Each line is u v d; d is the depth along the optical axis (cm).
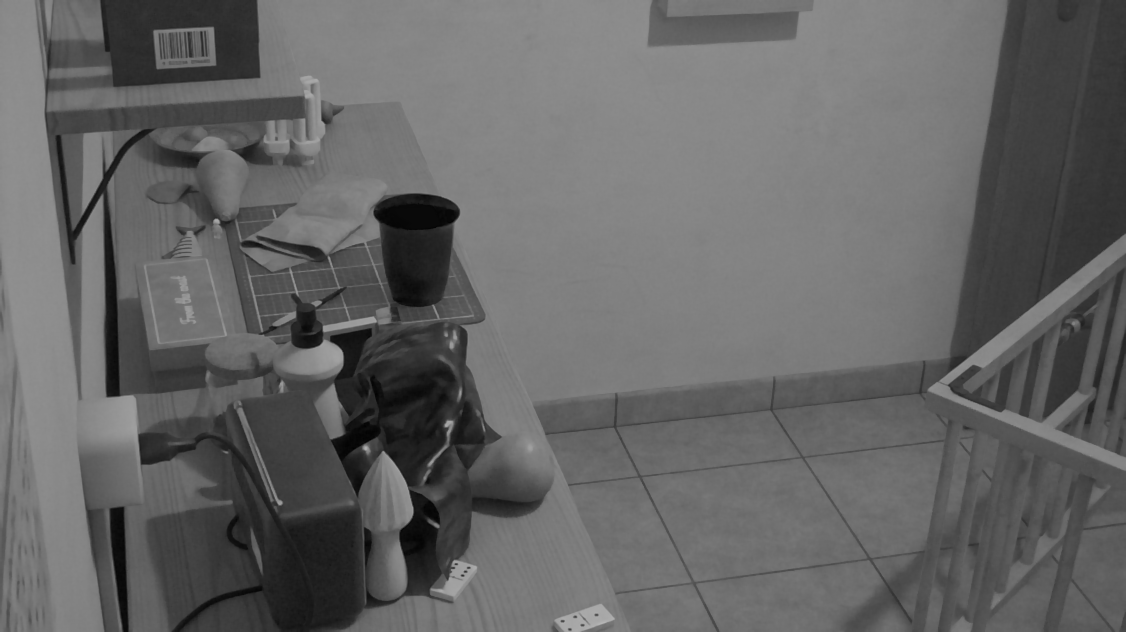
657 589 284.1
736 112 302.4
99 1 141.0
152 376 177.3
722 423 331.2
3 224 82.0
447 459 150.8
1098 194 313.2
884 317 333.1
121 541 180.6
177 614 143.0
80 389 133.0
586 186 302.2
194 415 170.9
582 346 318.7
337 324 170.5
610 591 148.0
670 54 293.5
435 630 142.4
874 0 298.2
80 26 135.3
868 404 339.3
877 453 323.4
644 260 312.8
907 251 326.7
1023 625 278.5
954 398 227.0
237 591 145.3
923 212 323.2
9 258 83.6
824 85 304.2
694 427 329.5
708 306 321.4
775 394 334.6
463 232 300.5
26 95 104.0
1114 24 295.7
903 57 305.4
